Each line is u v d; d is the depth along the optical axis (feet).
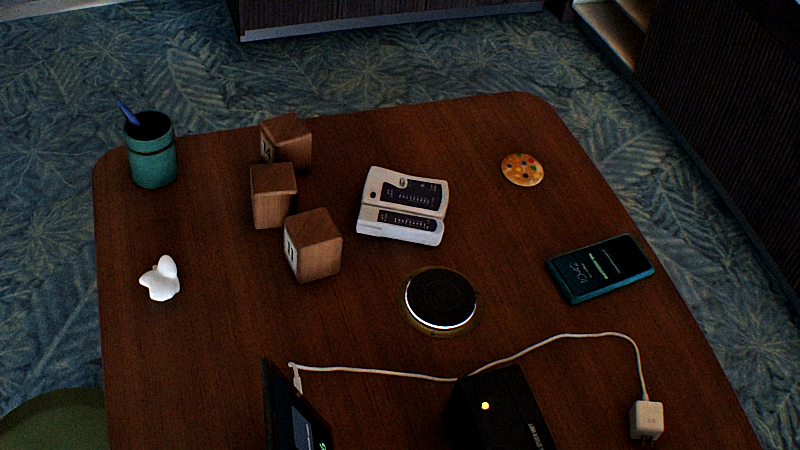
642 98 8.605
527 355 2.722
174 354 2.823
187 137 3.782
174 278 3.023
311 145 3.463
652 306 2.833
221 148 3.708
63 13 10.563
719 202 7.172
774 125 5.891
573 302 2.862
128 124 3.421
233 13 9.689
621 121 8.273
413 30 9.831
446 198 3.245
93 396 3.571
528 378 2.644
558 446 2.414
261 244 3.227
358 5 9.336
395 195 3.273
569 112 8.426
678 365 2.597
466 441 2.303
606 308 2.852
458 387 2.337
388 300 2.969
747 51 6.135
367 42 9.635
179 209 3.405
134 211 3.407
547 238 3.165
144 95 8.956
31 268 6.985
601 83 8.853
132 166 3.451
